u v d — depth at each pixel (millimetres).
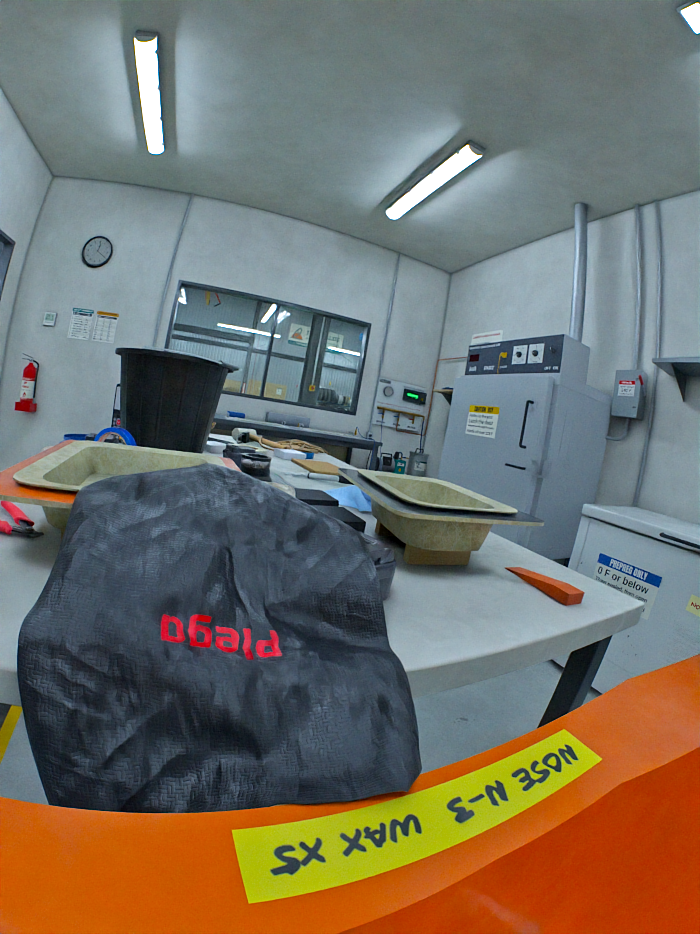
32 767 591
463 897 105
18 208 2040
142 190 2773
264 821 131
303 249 3487
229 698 200
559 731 215
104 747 152
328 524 361
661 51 767
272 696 213
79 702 158
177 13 985
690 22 525
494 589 445
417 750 193
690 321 1694
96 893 66
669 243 1775
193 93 1627
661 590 1222
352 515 582
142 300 2990
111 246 2745
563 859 132
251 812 135
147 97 1536
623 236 2106
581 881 135
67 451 420
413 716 220
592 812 144
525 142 1760
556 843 131
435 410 4214
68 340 2772
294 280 3508
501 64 1216
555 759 187
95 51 1113
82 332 2814
